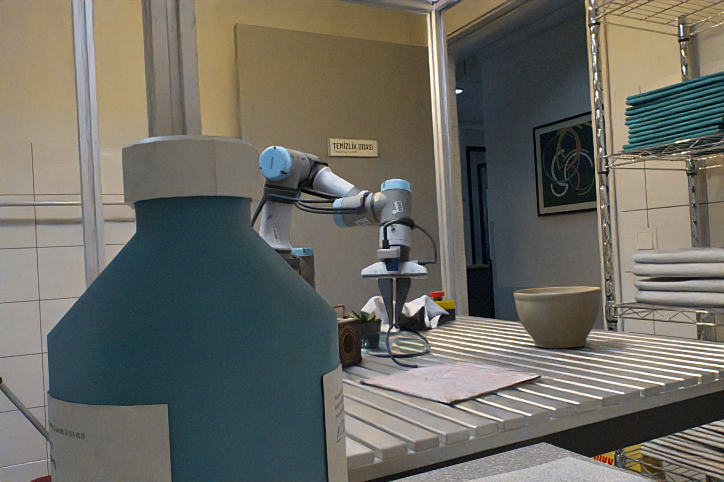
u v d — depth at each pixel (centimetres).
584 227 392.3
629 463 177.7
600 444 78.9
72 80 241.6
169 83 54.1
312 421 16.5
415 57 291.4
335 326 18.3
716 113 137.2
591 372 93.3
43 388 233.2
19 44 233.5
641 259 159.0
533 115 427.9
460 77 498.8
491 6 256.3
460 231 306.1
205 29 266.6
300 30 287.2
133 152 17.3
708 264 143.2
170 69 55.0
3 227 228.7
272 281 17.0
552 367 98.6
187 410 14.7
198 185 17.0
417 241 288.4
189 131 54.7
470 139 743.5
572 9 388.9
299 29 287.0
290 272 18.3
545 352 112.4
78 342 15.2
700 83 139.9
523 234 442.0
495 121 463.4
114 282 16.3
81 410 15.1
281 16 283.0
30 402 230.9
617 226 207.1
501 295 466.1
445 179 180.4
